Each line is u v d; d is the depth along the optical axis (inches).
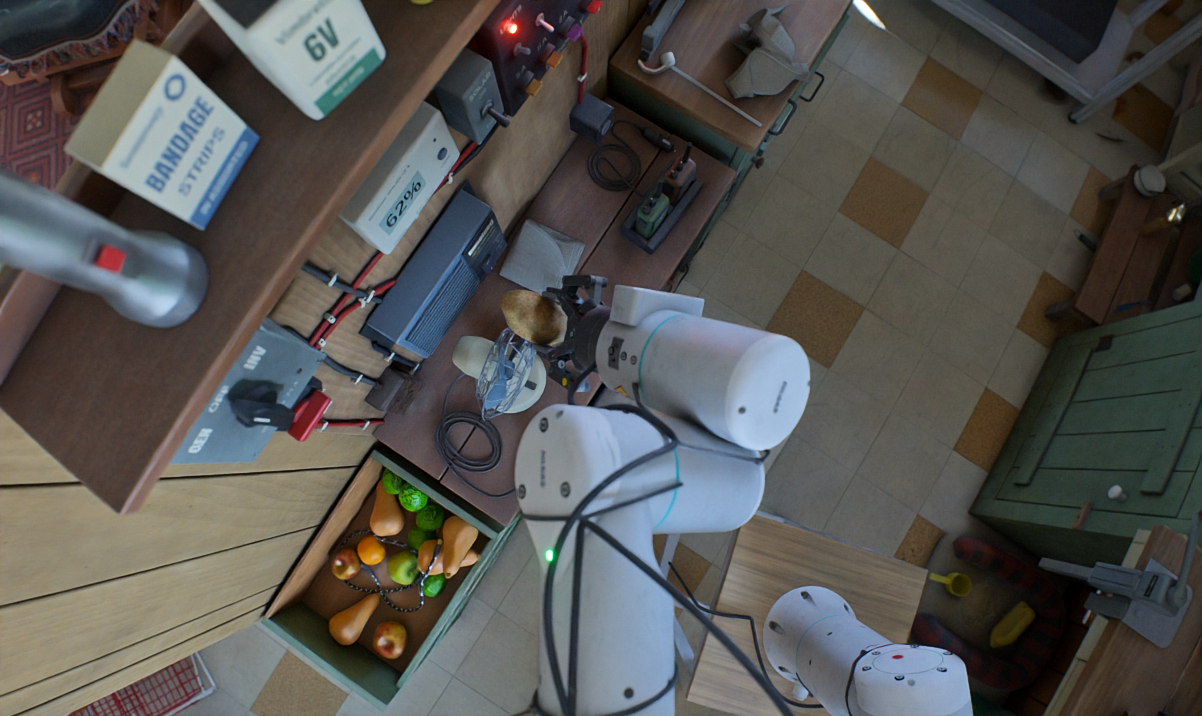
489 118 27.90
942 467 74.78
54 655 23.86
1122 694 38.47
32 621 21.44
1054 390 71.01
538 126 38.87
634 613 17.57
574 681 16.60
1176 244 72.29
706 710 71.19
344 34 14.06
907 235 78.57
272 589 45.84
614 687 17.03
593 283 28.20
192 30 14.62
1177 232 78.81
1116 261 71.30
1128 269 71.18
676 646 47.43
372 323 32.46
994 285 77.73
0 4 61.20
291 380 22.90
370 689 45.99
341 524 50.18
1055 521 58.57
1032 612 67.63
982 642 70.12
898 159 79.91
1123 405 58.17
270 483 35.36
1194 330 53.50
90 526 22.21
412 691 71.47
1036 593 68.04
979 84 81.43
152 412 14.80
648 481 18.73
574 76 39.32
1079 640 66.35
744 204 79.07
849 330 76.98
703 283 77.76
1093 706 38.40
